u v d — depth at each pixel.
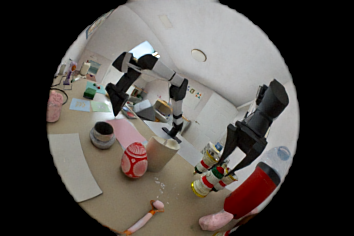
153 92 3.103
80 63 0.695
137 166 0.118
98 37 0.518
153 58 0.249
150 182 0.150
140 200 0.096
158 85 3.030
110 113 0.278
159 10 0.350
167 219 0.075
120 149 0.181
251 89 0.933
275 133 0.316
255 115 0.120
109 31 0.547
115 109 0.268
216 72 1.351
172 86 0.456
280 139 0.223
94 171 0.083
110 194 0.070
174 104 0.484
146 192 0.120
